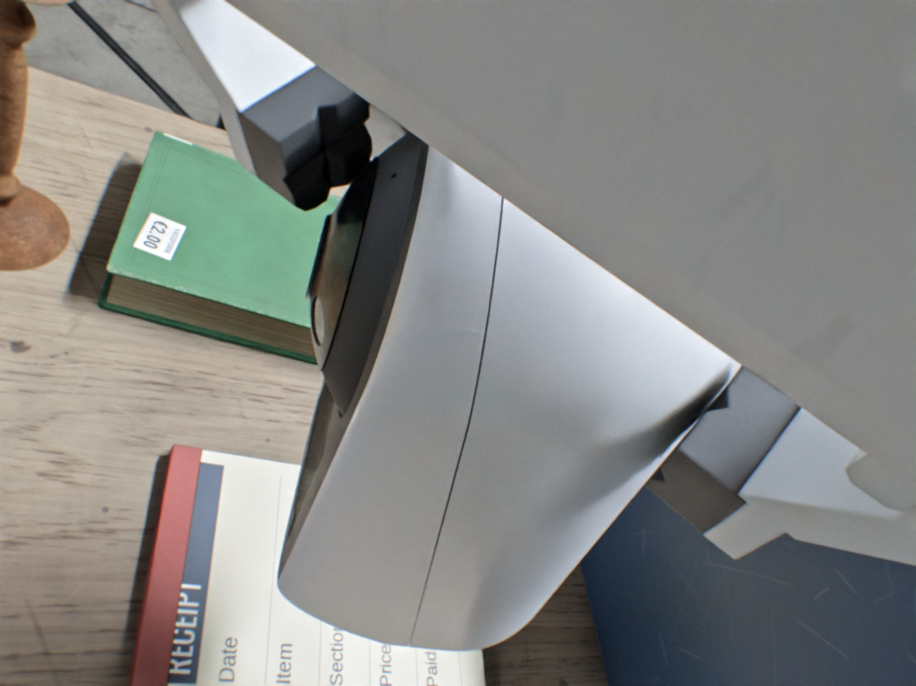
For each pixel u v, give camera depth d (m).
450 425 0.086
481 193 0.079
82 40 1.631
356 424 0.096
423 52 0.050
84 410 0.305
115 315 0.339
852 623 0.258
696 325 0.051
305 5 0.056
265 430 0.344
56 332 0.319
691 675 0.315
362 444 0.098
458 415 0.084
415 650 0.309
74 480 0.287
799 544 0.282
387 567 0.135
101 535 0.280
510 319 0.078
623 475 0.102
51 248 0.337
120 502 0.291
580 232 0.052
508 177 0.054
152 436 0.314
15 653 0.244
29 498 0.274
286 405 0.358
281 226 0.387
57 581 0.263
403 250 0.089
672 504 0.091
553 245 0.078
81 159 0.382
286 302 0.357
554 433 0.086
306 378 0.374
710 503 0.084
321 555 0.138
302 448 0.348
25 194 0.338
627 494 0.115
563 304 0.078
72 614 0.259
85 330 0.327
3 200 0.317
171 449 0.308
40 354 0.309
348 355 0.103
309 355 0.380
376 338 0.094
